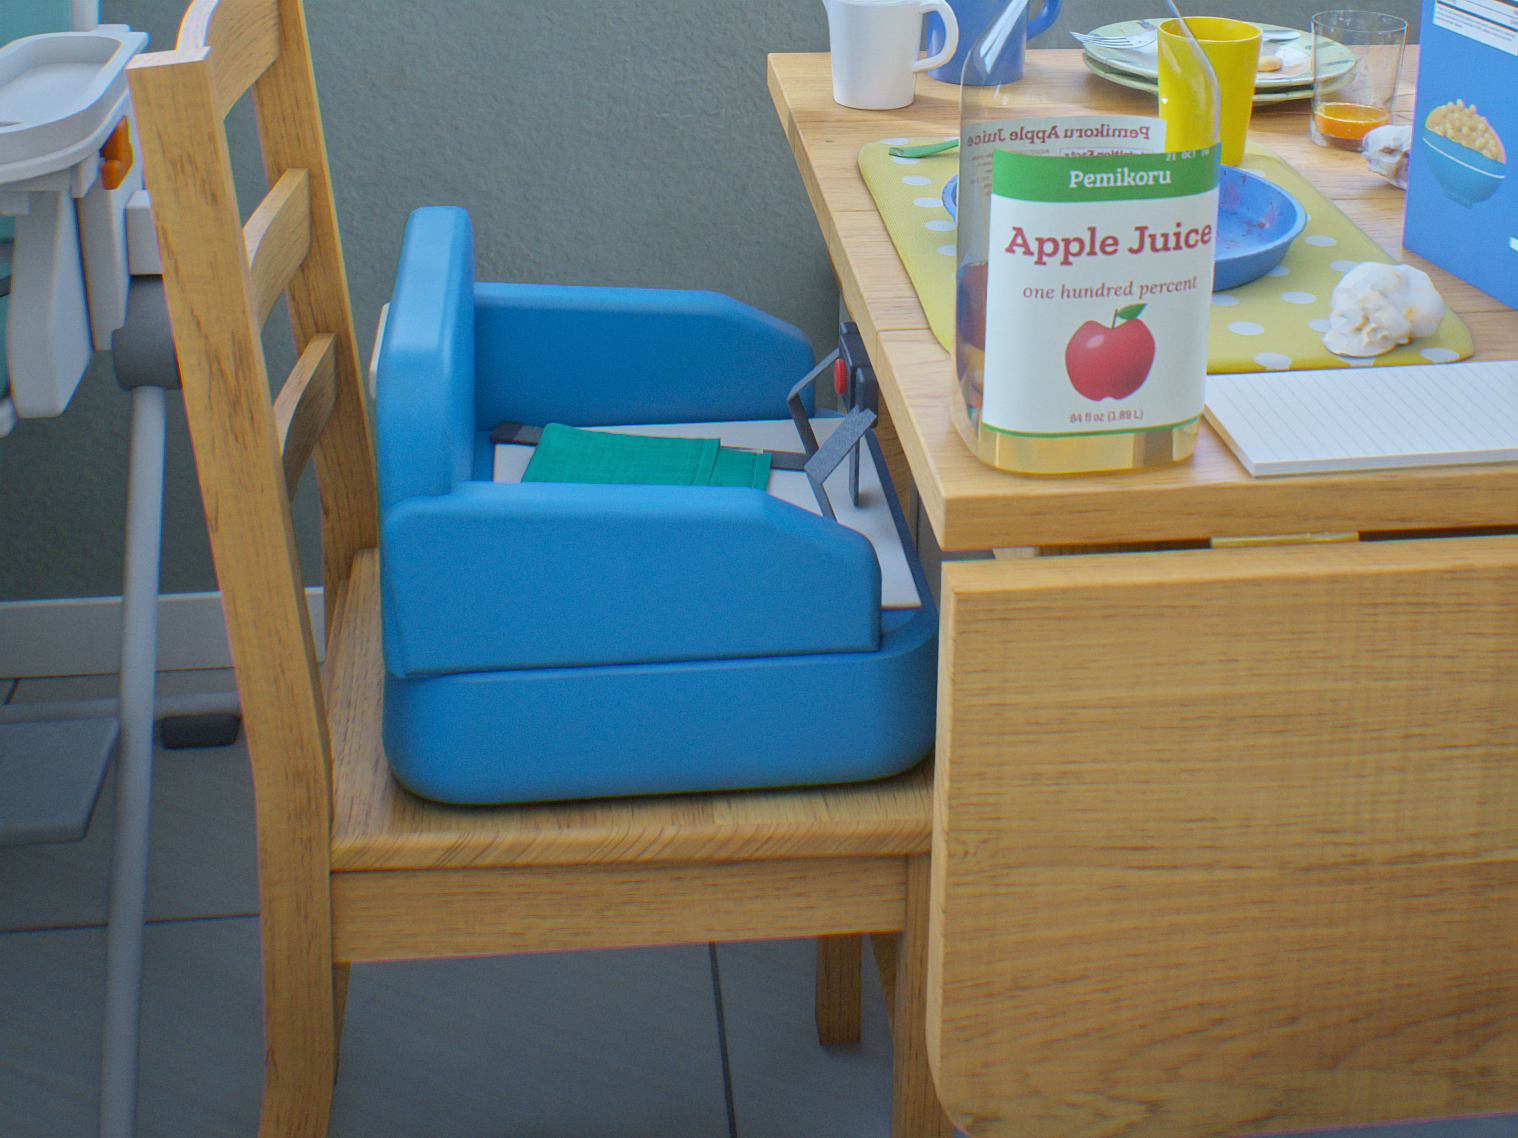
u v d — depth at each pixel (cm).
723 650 121.3
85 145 135.9
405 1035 169.2
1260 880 99.8
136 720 153.7
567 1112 161.5
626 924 123.5
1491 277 121.9
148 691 154.8
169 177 109.0
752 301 220.5
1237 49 140.9
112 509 216.6
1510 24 118.8
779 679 122.2
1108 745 96.9
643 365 150.1
